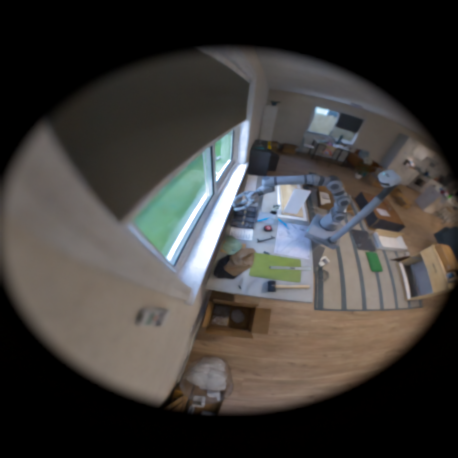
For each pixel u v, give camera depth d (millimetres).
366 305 1449
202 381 760
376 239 2105
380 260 1904
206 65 266
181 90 252
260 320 1189
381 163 4078
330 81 1044
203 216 1040
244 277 1059
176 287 532
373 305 1436
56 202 109
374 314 1352
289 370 1010
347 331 1257
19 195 67
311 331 1309
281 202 1606
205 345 1225
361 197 2720
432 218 2827
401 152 3073
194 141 452
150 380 360
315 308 1489
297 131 4205
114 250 214
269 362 1093
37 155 72
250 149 2072
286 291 987
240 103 840
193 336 1208
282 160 4120
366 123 3115
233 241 1247
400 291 1513
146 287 317
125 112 169
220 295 1615
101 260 182
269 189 1011
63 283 132
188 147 428
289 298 952
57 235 113
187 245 868
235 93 636
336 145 3888
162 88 205
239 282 1033
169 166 364
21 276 79
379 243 2020
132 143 222
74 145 127
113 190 220
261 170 2234
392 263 1855
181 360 879
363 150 3794
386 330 1165
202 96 367
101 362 165
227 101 595
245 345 1234
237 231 1339
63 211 120
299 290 990
